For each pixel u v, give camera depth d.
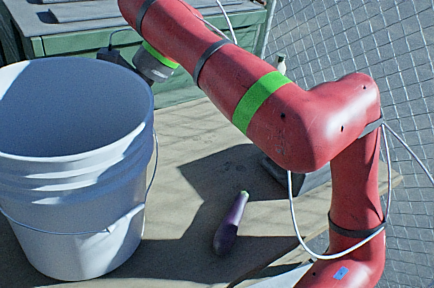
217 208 0.929
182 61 0.665
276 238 0.881
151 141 0.675
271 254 0.844
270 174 1.055
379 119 0.678
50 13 1.123
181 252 0.816
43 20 1.104
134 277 0.755
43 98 0.721
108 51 0.873
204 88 0.638
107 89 0.737
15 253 0.760
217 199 0.952
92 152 0.505
